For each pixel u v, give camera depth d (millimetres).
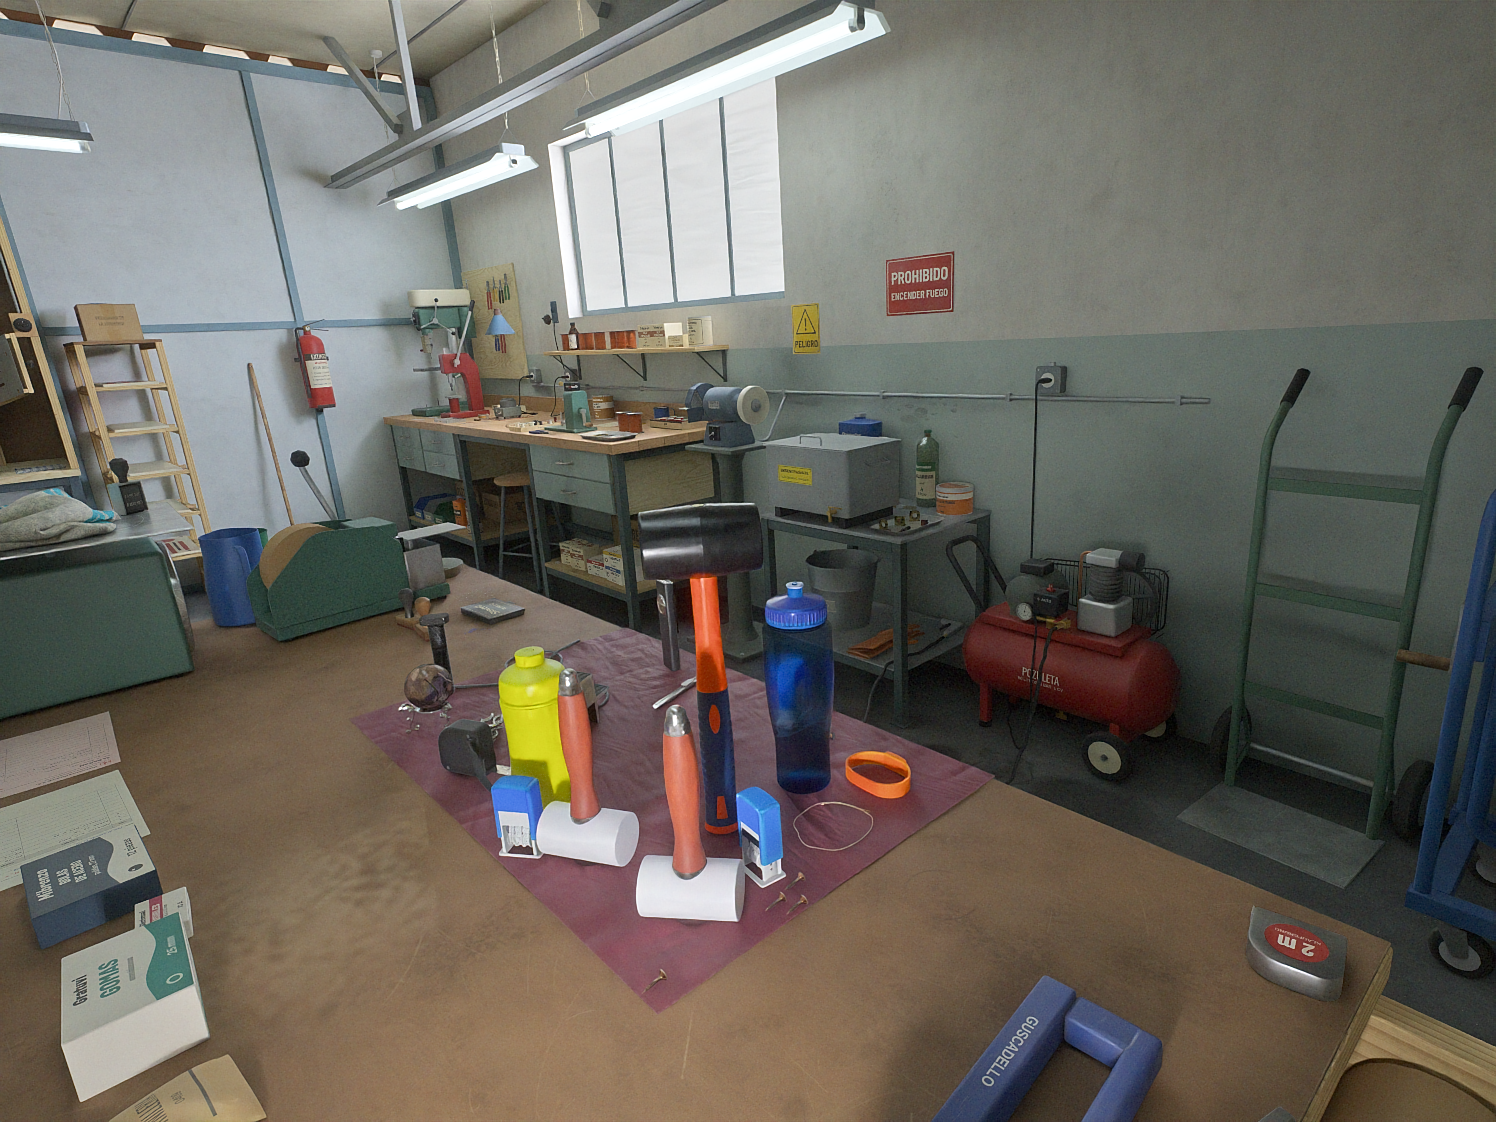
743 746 1015
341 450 5415
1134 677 2352
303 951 722
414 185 4773
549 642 1406
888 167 2988
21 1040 653
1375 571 2184
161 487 4821
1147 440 2530
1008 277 2743
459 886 792
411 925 744
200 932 756
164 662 1332
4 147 4194
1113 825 2233
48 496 1258
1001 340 2811
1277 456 2286
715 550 738
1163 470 2516
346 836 885
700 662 792
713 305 3855
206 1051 628
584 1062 594
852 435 3068
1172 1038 587
